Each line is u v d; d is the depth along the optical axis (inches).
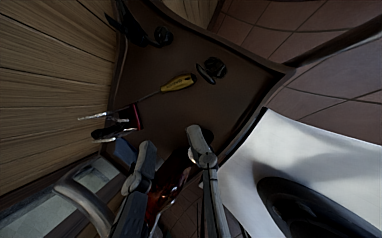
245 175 15.73
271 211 13.94
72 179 16.76
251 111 8.87
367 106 30.32
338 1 28.14
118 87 14.01
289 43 29.94
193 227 65.70
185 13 20.03
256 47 31.82
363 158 11.65
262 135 13.40
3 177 15.24
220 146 10.89
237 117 9.65
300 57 6.51
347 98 30.42
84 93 13.17
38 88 11.35
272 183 13.79
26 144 13.86
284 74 6.93
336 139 11.58
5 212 77.49
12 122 12.19
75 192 15.91
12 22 9.61
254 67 8.00
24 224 133.82
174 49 9.98
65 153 17.07
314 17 28.77
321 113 31.78
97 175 95.73
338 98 30.61
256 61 7.21
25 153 14.47
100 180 96.20
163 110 12.07
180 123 11.75
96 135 12.37
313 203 12.21
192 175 13.05
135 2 10.16
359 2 27.86
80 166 17.78
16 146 13.62
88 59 11.76
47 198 84.96
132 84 12.86
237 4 31.56
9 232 140.17
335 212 12.04
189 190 59.76
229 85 9.24
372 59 28.73
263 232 17.11
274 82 7.40
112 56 13.06
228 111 9.83
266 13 30.20
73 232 45.87
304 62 6.39
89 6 10.75
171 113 11.82
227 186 17.47
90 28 11.07
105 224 14.88
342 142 11.57
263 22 30.52
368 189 12.26
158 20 9.74
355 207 12.91
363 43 5.35
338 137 11.51
